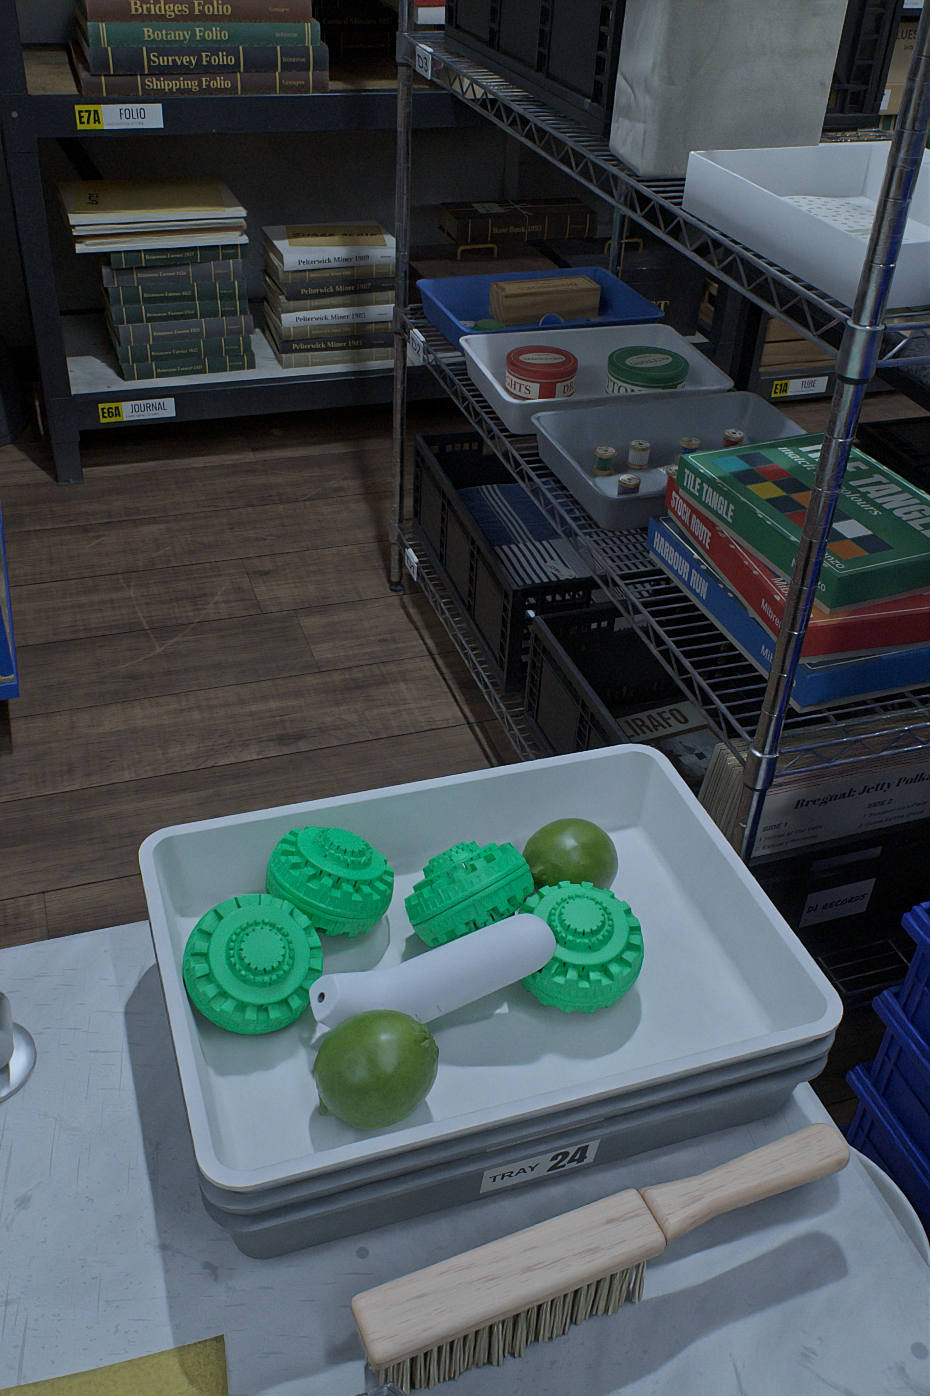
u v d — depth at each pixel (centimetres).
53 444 292.5
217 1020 74.6
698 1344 67.5
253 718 230.0
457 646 228.9
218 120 264.6
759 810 136.0
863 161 134.7
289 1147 70.9
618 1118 71.5
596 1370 66.2
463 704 236.5
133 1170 74.1
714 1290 70.0
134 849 201.4
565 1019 79.1
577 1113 69.3
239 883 85.9
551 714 193.2
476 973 74.9
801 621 121.6
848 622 133.0
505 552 224.1
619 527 167.4
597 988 76.1
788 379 349.2
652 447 188.7
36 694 232.7
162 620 254.3
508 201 350.1
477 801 89.4
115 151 319.2
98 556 272.9
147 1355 65.4
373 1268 70.0
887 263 101.5
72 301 336.7
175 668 241.3
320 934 83.8
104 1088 78.5
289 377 305.2
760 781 132.9
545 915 78.5
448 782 88.1
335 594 265.3
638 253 334.7
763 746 130.8
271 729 227.7
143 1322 67.0
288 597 263.4
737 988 81.7
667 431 190.9
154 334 294.6
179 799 211.4
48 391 285.2
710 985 81.9
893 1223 73.8
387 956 82.5
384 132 337.6
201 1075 69.6
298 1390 64.6
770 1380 66.2
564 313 229.5
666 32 129.7
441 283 228.3
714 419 192.8
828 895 160.4
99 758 218.9
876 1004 130.4
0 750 219.3
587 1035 78.2
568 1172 74.5
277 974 74.5
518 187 358.0
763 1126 78.6
